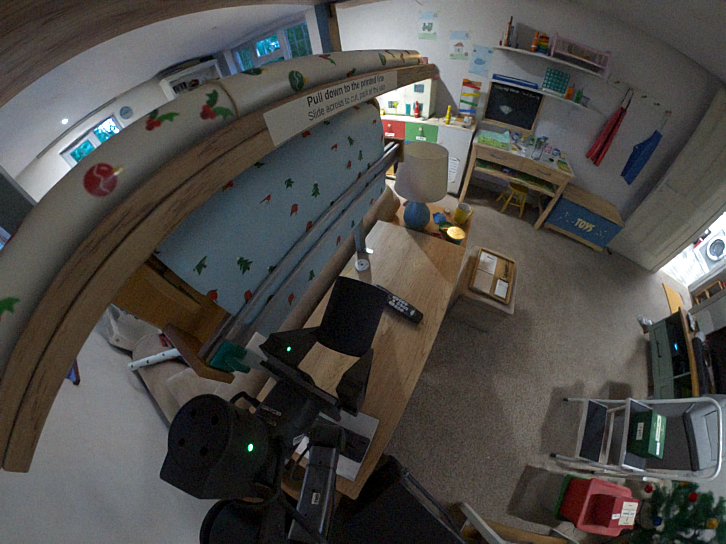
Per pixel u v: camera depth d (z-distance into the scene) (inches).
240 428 4.73
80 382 18.31
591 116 37.60
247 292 10.47
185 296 7.93
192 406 4.81
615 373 38.42
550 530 23.49
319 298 32.02
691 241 29.22
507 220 74.99
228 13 31.49
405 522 19.73
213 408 4.79
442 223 42.41
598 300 51.25
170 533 11.18
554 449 34.12
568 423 36.30
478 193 85.86
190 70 66.70
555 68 33.81
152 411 28.73
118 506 9.43
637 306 46.16
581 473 28.59
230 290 9.40
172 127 3.07
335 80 6.25
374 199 19.93
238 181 8.54
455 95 61.44
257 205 9.14
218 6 4.54
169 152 3.29
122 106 54.12
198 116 3.40
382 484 29.03
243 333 11.24
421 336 26.21
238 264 9.31
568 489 23.53
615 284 52.68
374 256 33.96
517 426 39.51
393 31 49.06
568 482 24.67
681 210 27.47
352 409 8.65
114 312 40.37
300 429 7.29
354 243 35.86
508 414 41.51
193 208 4.04
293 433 7.03
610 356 41.35
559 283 57.26
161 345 36.28
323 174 12.04
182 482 3.27
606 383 38.02
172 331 9.58
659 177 31.36
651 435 14.59
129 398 26.22
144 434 22.22
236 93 3.83
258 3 5.79
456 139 64.01
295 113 5.16
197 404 4.86
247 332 11.11
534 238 68.62
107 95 39.92
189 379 27.88
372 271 32.44
